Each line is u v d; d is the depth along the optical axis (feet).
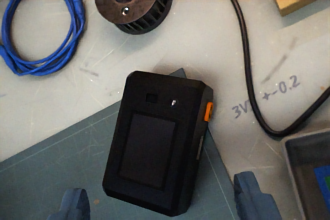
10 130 1.340
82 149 1.203
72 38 1.264
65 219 0.635
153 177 0.962
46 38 1.337
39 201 1.237
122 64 1.199
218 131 1.044
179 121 0.954
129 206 1.109
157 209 0.959
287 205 0.948
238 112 1.029
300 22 1.001
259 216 0.591
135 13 1.088
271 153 0.981
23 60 1.315
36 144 1.277
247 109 1.021
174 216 0.950
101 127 1.187
